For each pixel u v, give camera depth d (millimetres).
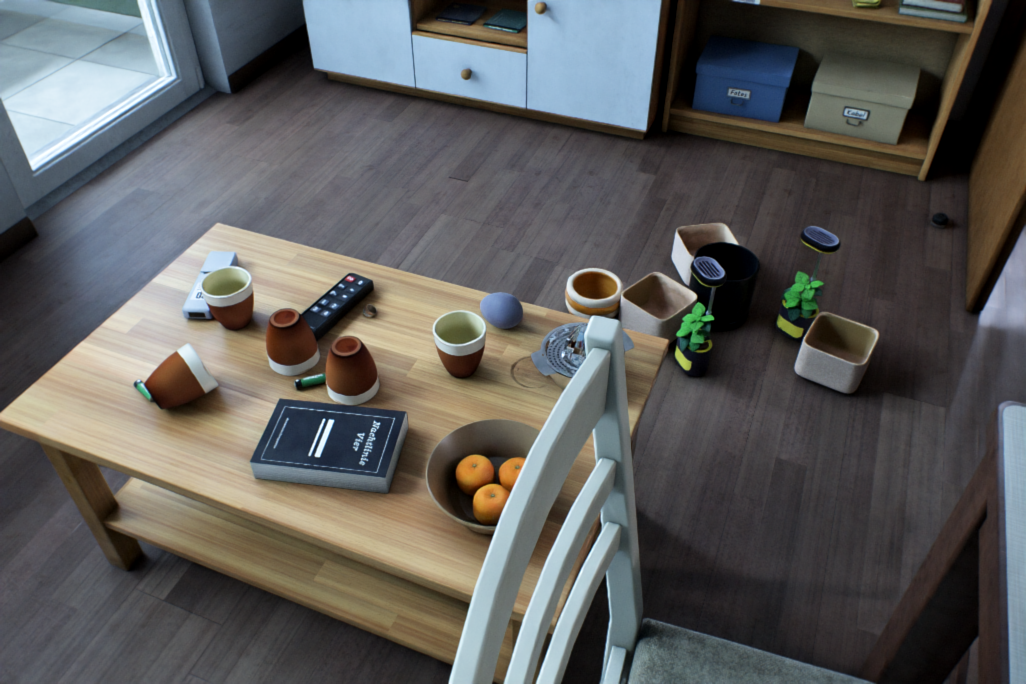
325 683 1405
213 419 1275
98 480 1425
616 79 2559
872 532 1617
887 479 1709
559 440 628
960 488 1692
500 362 1362
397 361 1365
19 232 2286
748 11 2676
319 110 2866
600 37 2494
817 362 1857
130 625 1484
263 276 1529
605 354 691
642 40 2451
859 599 1513
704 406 1859
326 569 1389
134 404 1298
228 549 1418
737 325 2036
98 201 2466
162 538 1435
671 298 2052
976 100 2589
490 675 549
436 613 1330
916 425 1815
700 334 1859
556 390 1315
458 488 1164
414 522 1137
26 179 2373
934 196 2462
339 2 2760
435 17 2764
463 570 1082
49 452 1348
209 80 2961
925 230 2338
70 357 1376
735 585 1535
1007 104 2246
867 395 1880
